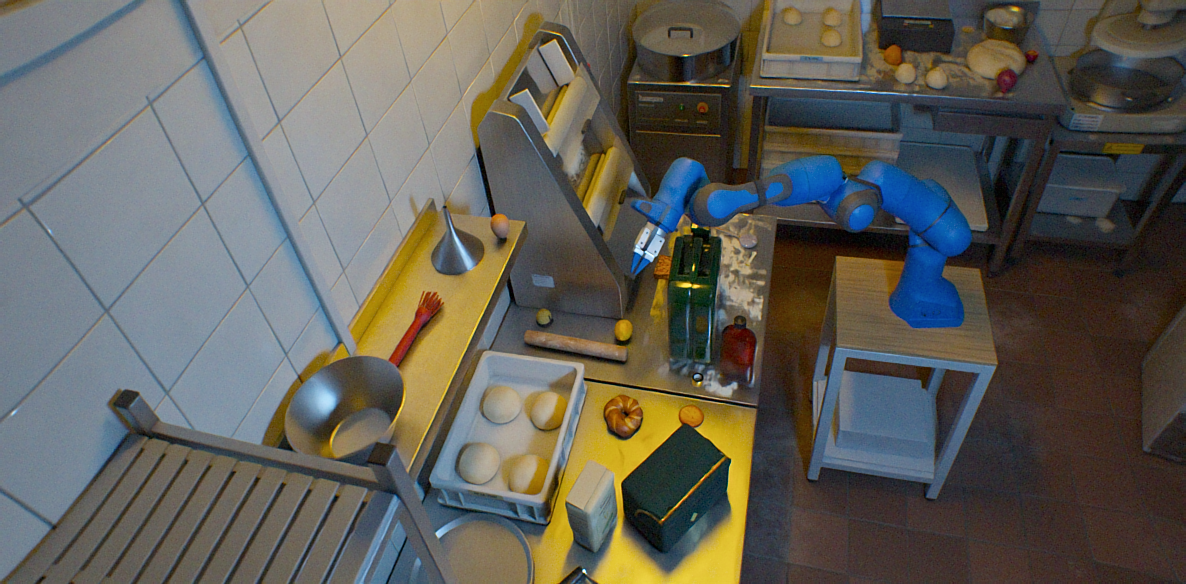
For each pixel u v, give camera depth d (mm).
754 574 2421
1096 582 2274
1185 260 3191
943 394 2837
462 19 1700
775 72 2909
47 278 771
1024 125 2714
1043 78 2732
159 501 823
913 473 2462
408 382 1303
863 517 2520
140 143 870
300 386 1205
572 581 1547
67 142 776
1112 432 2635
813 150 3195
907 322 2149
